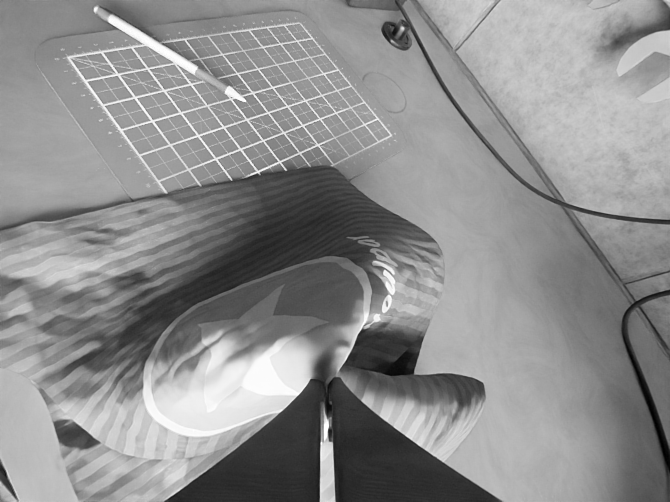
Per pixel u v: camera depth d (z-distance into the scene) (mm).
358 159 364
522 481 299
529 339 375
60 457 179
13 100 239
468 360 326
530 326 384
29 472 171
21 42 258
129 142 261
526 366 357
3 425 174
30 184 224
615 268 511
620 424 387
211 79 310
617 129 450
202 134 293
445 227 387
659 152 426
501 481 289
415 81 483
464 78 553
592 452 350
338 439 80
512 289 396
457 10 542
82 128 250
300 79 374
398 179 384
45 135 240
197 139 289
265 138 321
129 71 286
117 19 291
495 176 476
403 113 439
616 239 496
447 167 434
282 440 79
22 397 181
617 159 461
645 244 472
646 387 429
